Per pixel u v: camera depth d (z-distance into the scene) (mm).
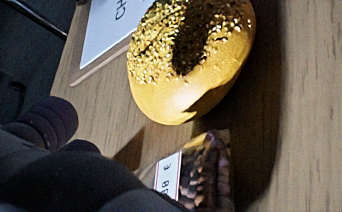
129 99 274
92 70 322
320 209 155
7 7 3957
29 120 130
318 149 166
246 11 207
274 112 189
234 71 201
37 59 2828
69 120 139
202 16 201
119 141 262
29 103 2602
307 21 198
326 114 170
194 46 198
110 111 284
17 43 3277
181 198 177
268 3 222
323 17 193
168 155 225
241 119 201
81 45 353
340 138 162
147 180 229
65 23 2756
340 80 173
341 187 153
